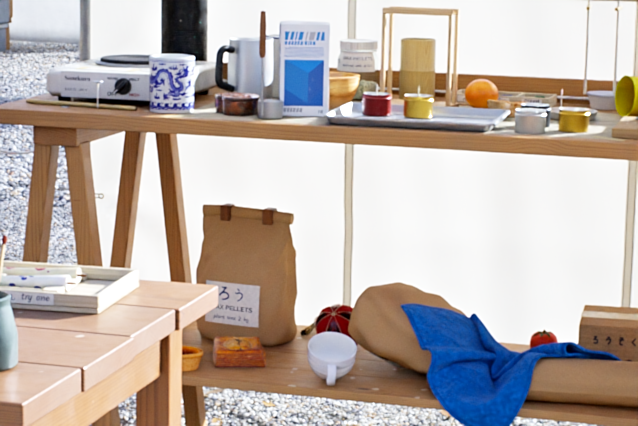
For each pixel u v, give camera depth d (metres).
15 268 1.953
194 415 3.919
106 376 1.674
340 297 3.988
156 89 3.345
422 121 3.183
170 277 3.883
